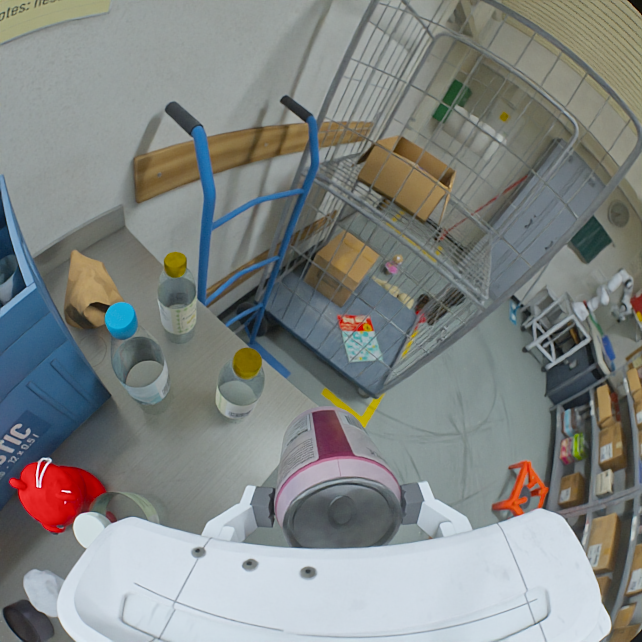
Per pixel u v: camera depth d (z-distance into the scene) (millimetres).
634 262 1578
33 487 147
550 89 1312
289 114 748
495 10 923
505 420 1806
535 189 934
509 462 1597
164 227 696
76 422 296
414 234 2773
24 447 200
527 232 2059
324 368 1556
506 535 69
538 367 2389
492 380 1989
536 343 2244
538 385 2223
